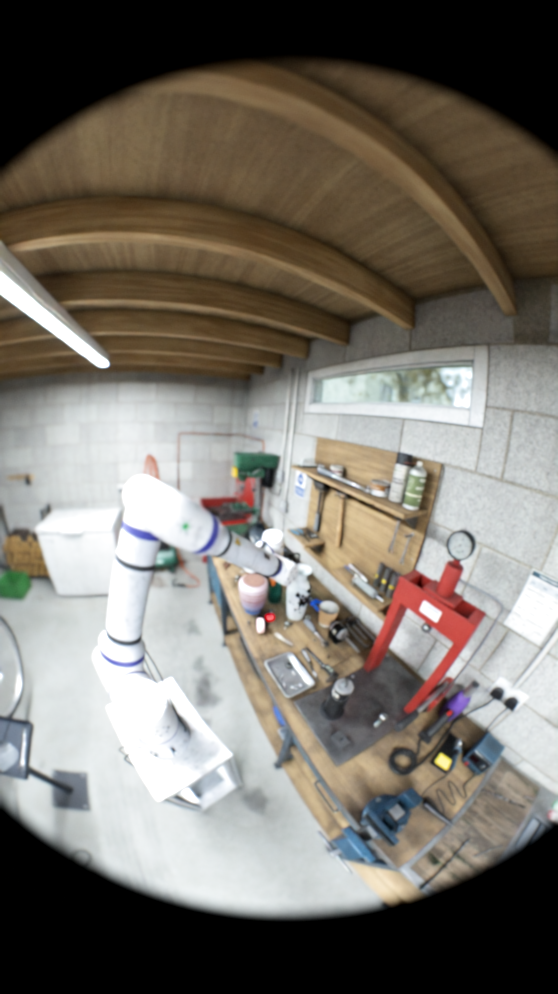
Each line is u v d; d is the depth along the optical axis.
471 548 0.511
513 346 0.469
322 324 1.064
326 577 1.453
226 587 1.339
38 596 1.583
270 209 0.389
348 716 0.620
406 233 0.400
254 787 0.694
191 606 2.197
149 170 0.185
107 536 1.886
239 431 2.858
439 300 0.661
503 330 0.482
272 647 0.955
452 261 0.446
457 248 0.381
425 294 0.689
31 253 0.266
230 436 2.825
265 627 1.072
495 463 0.590
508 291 0.366
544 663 0.351
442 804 0.221
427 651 0.776
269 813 0.536
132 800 0.411
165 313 1.052
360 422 1.152
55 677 0.940
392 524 0.976
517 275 0.354
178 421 2.488
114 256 0.485
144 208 0.285
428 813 0.208
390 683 0.752
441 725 0.489
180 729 0.480
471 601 0.644
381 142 0.106
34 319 0.663
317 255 0.536
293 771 0.748
